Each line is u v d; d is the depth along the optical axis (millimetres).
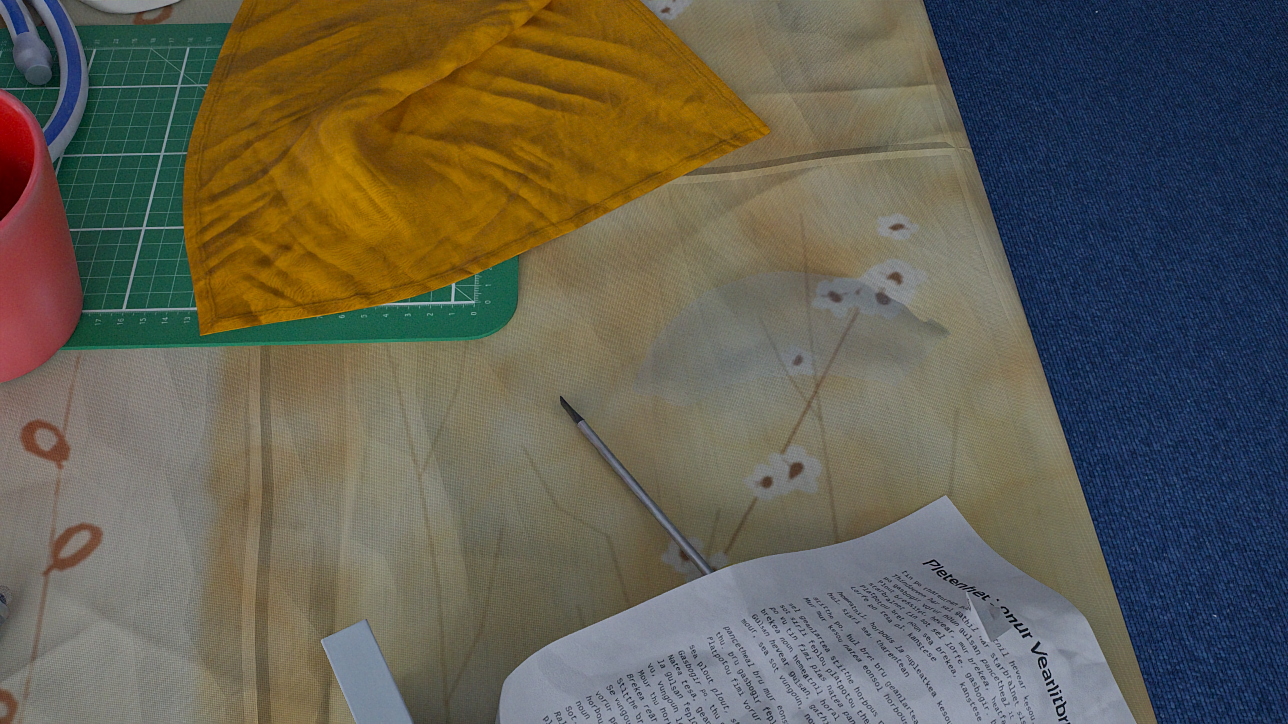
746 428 547
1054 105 1753
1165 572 1337
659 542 515
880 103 665
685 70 678
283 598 497
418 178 624
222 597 497
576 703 445
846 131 654
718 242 609
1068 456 540
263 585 500
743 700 444
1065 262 1586
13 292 505
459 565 507
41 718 467
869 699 442
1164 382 1481
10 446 535
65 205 612
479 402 553
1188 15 1872
